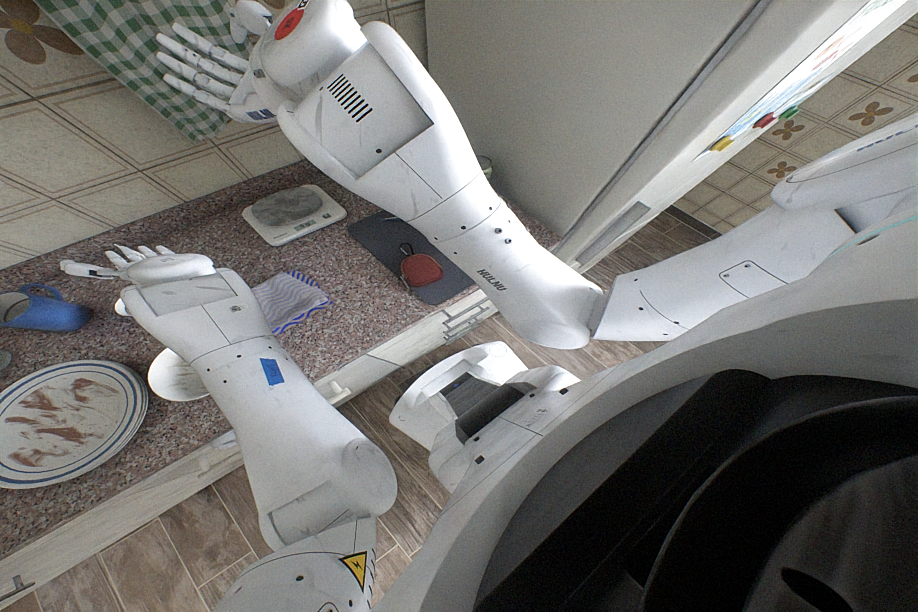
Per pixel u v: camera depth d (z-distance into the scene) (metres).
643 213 0.570
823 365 0.075
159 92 0.431
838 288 0.068
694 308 0.207
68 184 0.514
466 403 0.575
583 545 0.071
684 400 0.088
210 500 1.172
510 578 0.068
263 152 0.652
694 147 0.445
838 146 1.177
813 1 0.262
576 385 0.183
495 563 0.077
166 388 0.481
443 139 0.183
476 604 0.068
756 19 0.293
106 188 0.549
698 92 0.362
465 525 0.095
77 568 1.074
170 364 0.505
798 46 0.304
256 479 0.253
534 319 0.312
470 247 0.244
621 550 0.068
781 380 0.085
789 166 1.322
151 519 1.058
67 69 0.406
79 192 0.532
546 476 0.106
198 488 1.039
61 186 0.511
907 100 0.994
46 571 0.811
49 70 0.399
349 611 0.163
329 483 0.249
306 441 0.261
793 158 1.294
